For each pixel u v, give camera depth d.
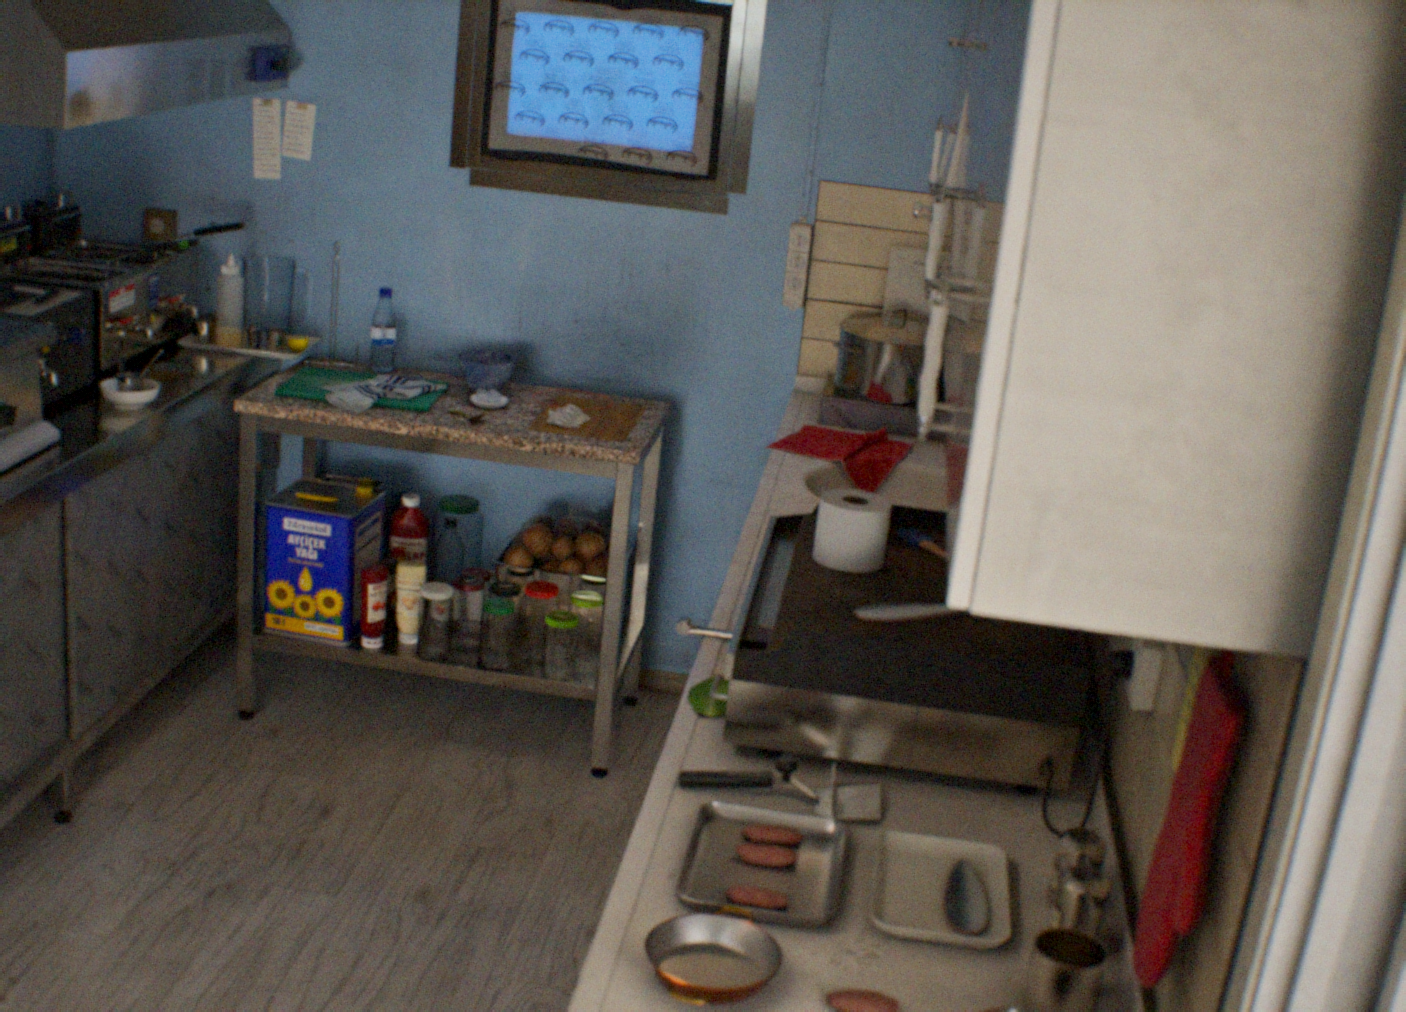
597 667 4.251
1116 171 1.321
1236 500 1.382
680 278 4.393
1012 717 2.275
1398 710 1.309
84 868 3.541
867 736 2.313
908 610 2.456
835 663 2.287
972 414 1.452
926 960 1.910
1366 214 1.302
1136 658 2.067
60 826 3.693
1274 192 1.308
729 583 3.004
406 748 4.249
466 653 4.251
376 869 3.683
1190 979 1.632
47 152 4.494
